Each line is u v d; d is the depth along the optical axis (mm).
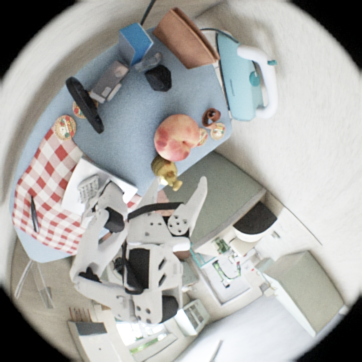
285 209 597
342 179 175
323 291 241
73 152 189
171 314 73
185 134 208
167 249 103
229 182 872
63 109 134
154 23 159
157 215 120
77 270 113
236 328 1219
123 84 168
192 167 1120
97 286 88
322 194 289
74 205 236
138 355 512
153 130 252
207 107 272
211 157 1088
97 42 118
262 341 466
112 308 68
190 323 1621
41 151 142
